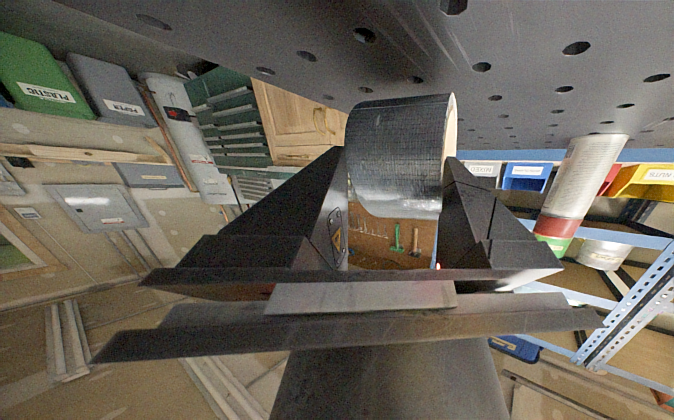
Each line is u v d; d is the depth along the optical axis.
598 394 1.223
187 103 1.712
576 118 0.205
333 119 0.872
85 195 1.668
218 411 0.989
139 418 0.972
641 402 1.184
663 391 0.705
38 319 1.521
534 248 0.064
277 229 0.058
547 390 1.103
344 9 0.087
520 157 0.635
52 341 1.311
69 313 1.530
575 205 0.297
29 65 1.235
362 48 0.113
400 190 0.100
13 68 1.202
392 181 0.097
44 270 1.671
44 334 1.397
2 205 1.461
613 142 0.253
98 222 1.761
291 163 1.147
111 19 0.103
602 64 0.114
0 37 1.155
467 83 0.146
